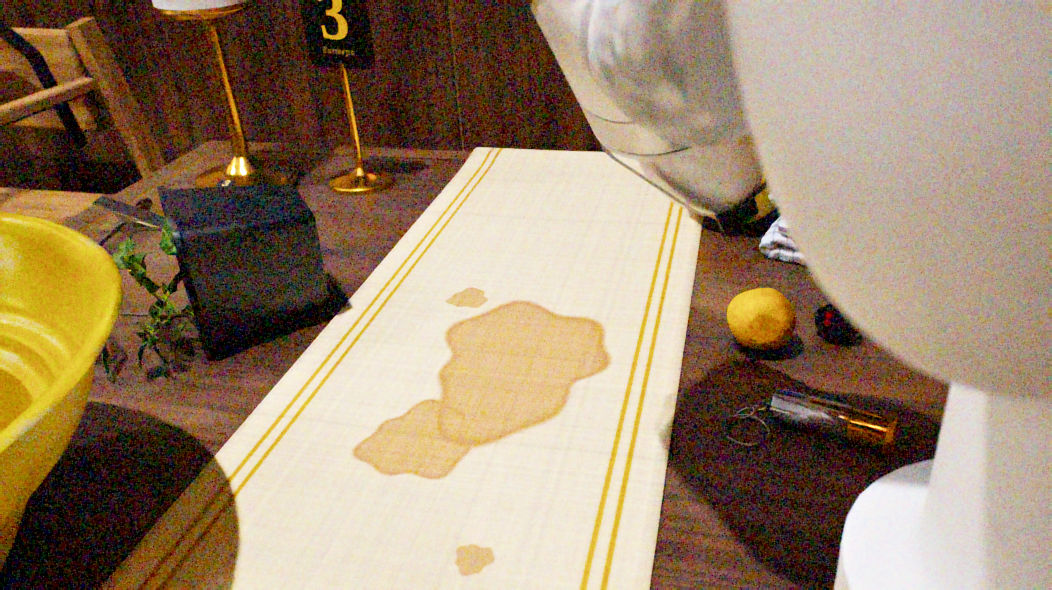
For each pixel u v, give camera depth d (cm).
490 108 136.4
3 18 150.5
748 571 36.9
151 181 83.1
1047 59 9.2
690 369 50.5
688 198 37.5
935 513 25.4
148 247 69.6
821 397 47.5
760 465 42.8
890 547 28.0
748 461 43.1
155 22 143.6
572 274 61.7
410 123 141.2
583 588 36.3
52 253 40.4
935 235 10.9
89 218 75.5
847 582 27.0
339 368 52.2
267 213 53.6
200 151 90.5
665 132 27.6
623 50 25.8
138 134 140.5
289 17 137.3
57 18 147.9
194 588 37.5
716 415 46.5
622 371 50.4
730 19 13.1
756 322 49.8
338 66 74.9
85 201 146.7
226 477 43.8
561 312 57.0
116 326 58.4
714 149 34.2
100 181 163.0
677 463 43.2
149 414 49.3
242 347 55.2
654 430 45.4
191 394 50.8
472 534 39.5
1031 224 10.1
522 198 74.9
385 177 79.4
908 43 10.0
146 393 51.1
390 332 55.7
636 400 47.8
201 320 52.2
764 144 13.2
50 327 40.9
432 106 138.7
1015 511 22.1
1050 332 10.9
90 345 31.1
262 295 54.1
